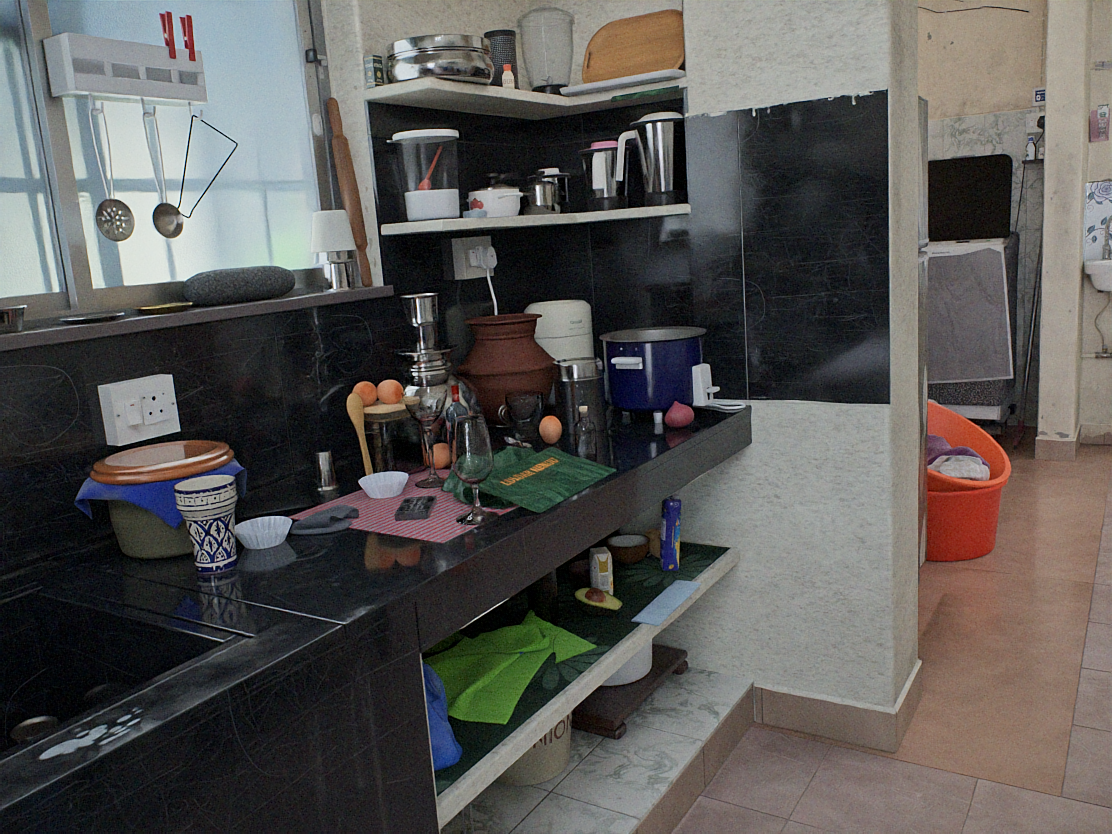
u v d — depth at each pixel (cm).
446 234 210.5
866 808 189.5
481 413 186.2
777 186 196.9
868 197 187.6
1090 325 442.1
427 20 202.7
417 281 202.8
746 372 208.9
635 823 172.8
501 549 129.7
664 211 212.1
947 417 348.0
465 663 167.5
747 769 206.0
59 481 137.4
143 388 144.9
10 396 130.9
